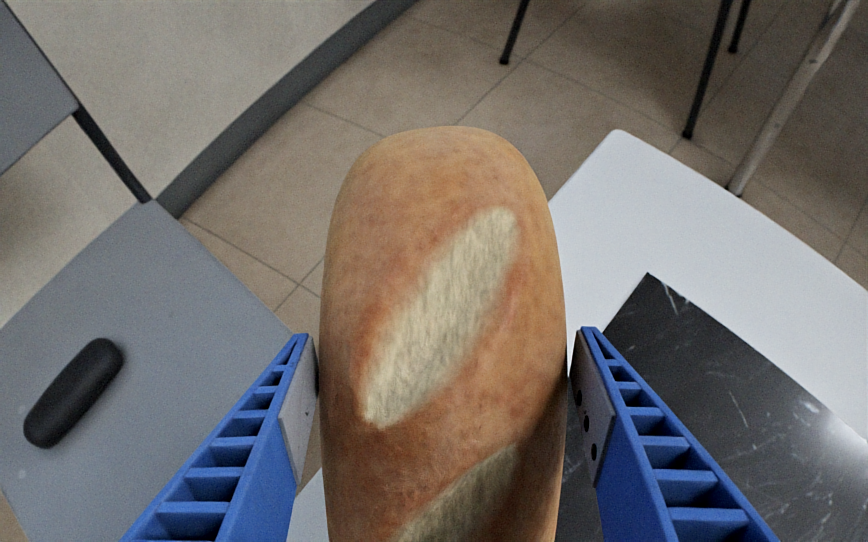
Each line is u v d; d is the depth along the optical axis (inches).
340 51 46.33
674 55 40.14
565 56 42.60
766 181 36.68
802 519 9.15
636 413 3.74
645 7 41.58
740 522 2.91
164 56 34.76
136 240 26.70
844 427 9.12
